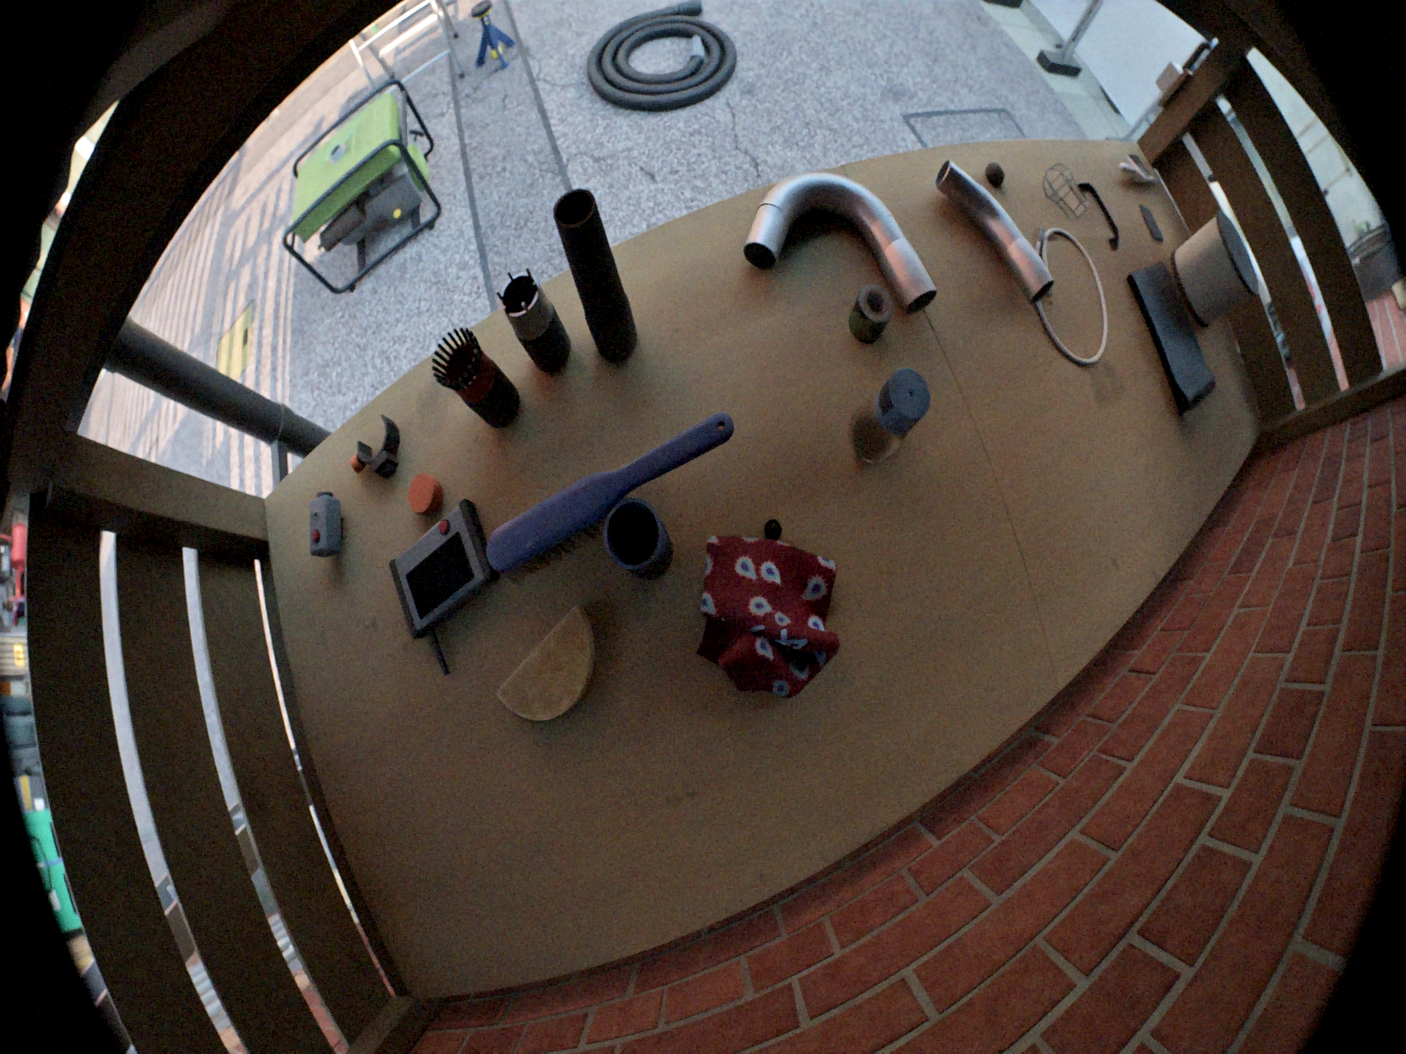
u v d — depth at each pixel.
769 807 0.510
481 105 1.555
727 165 1.506
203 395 0.397
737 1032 0.361
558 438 0.550
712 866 0.501
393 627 0.523
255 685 0.478
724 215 0.585
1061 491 0.553
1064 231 0.596
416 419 0.552
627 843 0.503
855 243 0.584
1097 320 0.586
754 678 0.511
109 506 0.210
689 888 0.498
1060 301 0.586
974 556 0.542
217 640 0.419
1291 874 0.095
